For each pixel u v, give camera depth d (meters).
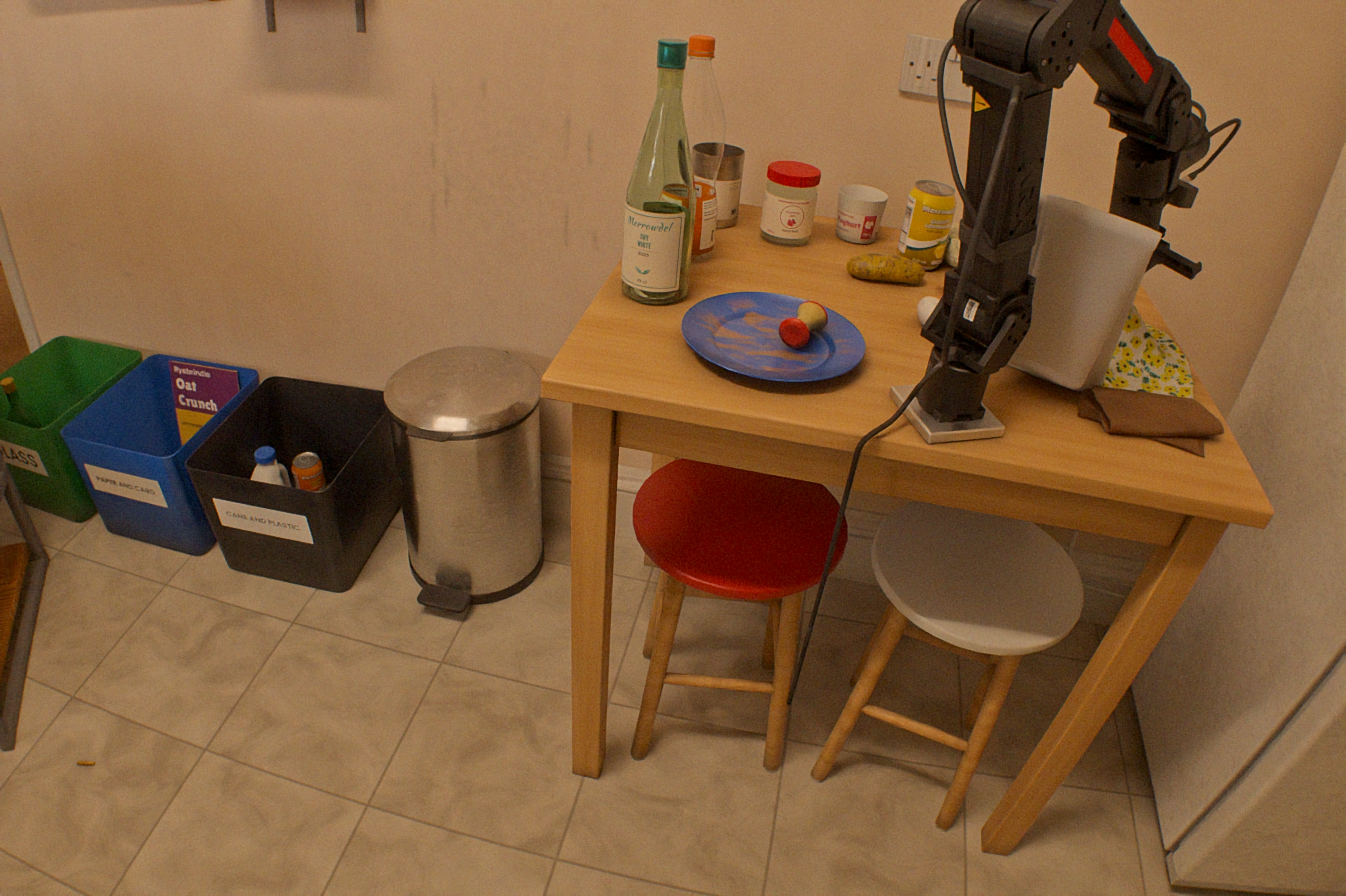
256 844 1.139
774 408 0.821
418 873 1.137
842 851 1.211
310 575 1.549
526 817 1.230
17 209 1.634
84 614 1.456
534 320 1.529
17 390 1.688
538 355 1.572
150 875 1.069
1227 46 1.002
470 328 1.569
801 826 1.245
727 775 1.315
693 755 1.343
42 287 1.755
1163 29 1.015
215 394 1.747
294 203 1.488
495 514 1.466
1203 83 1.041
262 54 1.323
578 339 0.906
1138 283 0.755
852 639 1.568
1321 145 1.037
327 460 1.788
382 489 1.660
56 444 1.526
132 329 1.764
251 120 1.402
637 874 1.166
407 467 1.420
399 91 1.321
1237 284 1.195
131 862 1.079
